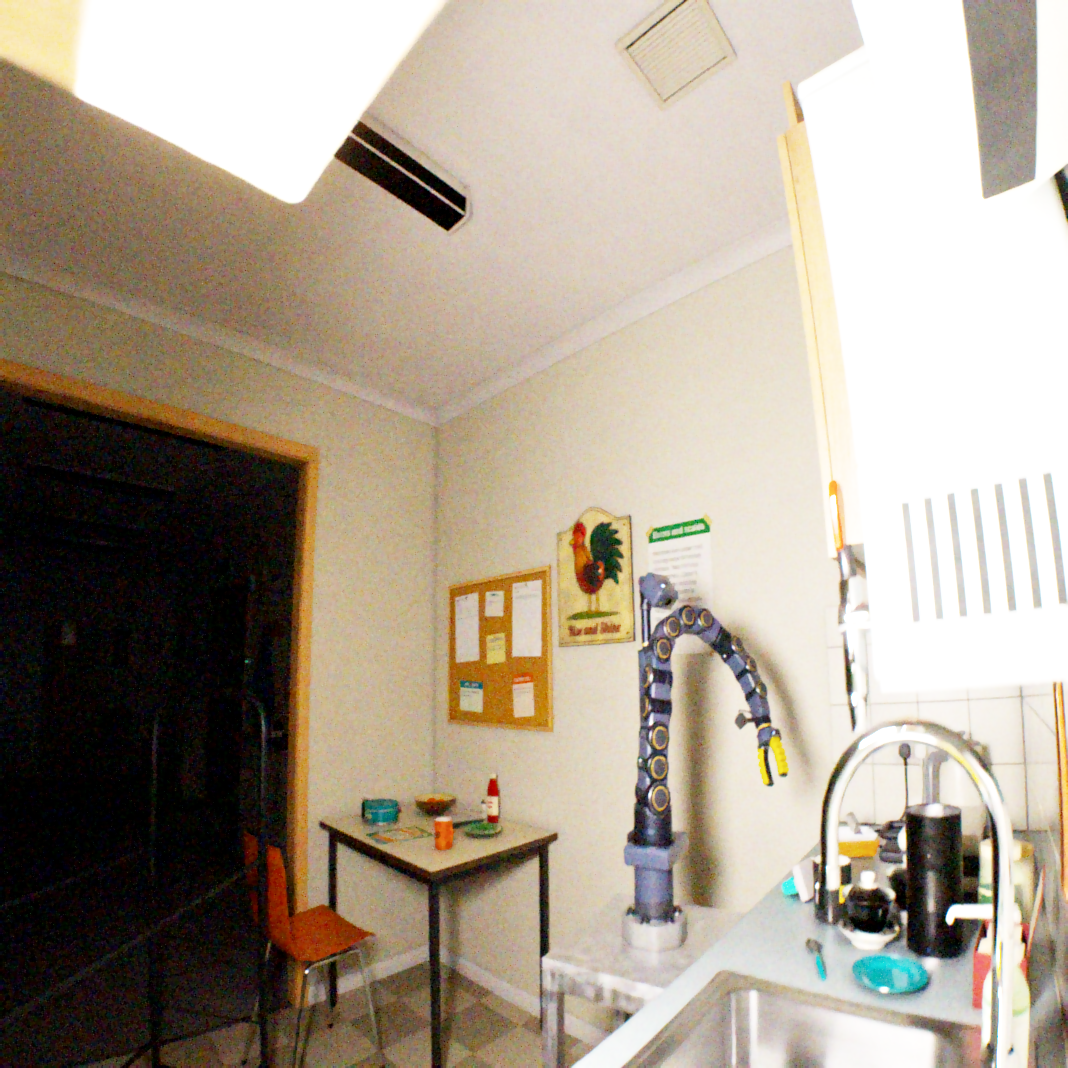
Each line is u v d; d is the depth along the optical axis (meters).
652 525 2.364
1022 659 0.306
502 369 3.081
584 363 2.733
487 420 3.236
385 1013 2.524
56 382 2.032
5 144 1.456
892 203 0.387
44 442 3.679
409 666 3.252
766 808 1.891
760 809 1.906
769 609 1.964
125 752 8.113
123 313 2.269
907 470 0.369
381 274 2.303
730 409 2.148
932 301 0.363
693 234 2.093
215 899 3.725
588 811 2.454
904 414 0.373
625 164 1.792
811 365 0.912
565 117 1.626
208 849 4.839
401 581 3.276
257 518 5.822
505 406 3.133
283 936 1.945
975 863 0.984
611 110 1.600
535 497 2.891
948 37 0.190
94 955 2.687
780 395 2.002
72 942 2.774
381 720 3.072
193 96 0.165
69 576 7.776
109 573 8.233
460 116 1.618
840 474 0.862
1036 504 0.307
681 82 1.491
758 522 2.025
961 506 0.341
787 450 1.967
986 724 1.421
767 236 2.053
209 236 2.007
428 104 1.573
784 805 1.846
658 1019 0.766
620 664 2.413
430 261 2.241
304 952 2.021
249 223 1.969
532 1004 2.546
